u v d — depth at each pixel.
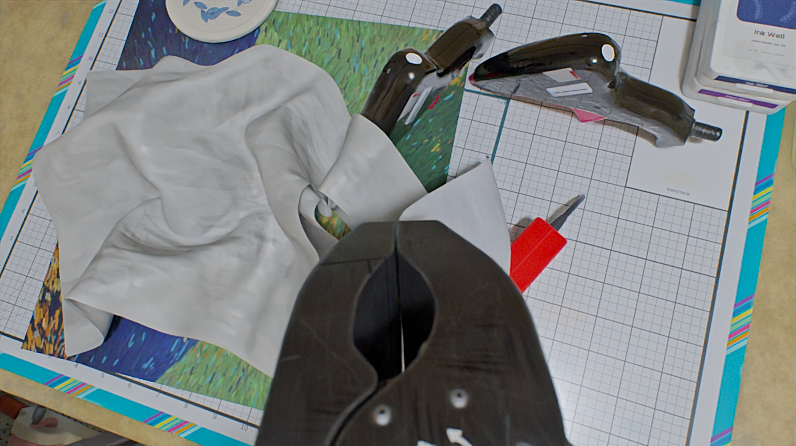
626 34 0.404
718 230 0.363
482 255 0.148
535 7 0.419
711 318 0.351
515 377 0.107
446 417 0.100
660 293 0.359
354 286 0.136
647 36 0.402
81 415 0.398
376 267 0.145
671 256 0.363
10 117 0.466
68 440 0.983
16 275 0.423
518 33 0.416
